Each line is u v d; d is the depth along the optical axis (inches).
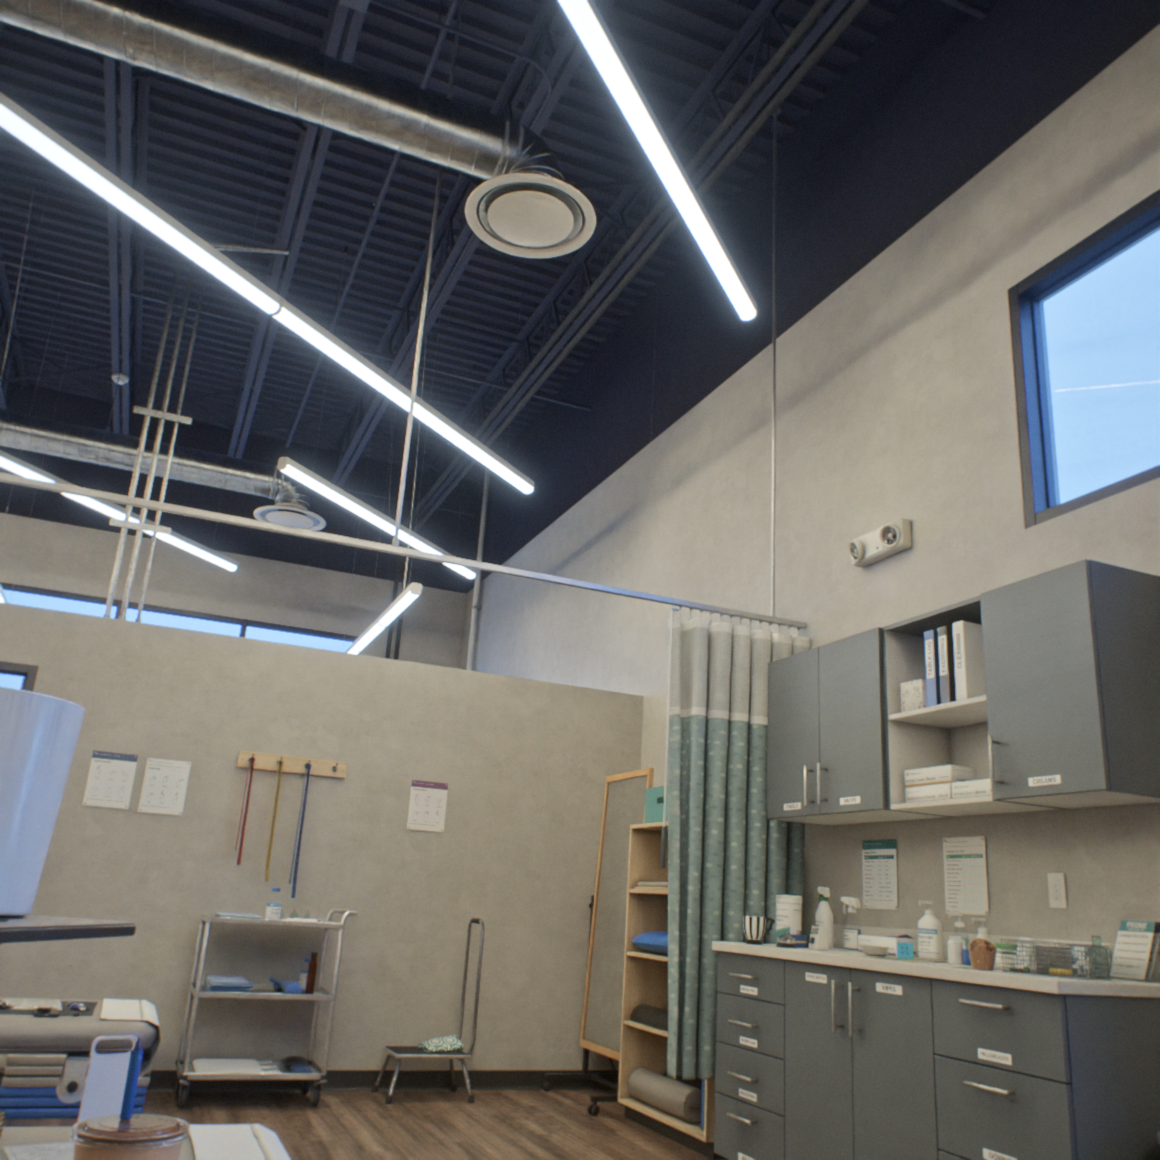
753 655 195.75
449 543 449.72
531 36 221.39
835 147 224.68
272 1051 212.03
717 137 206.53
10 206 290.53
